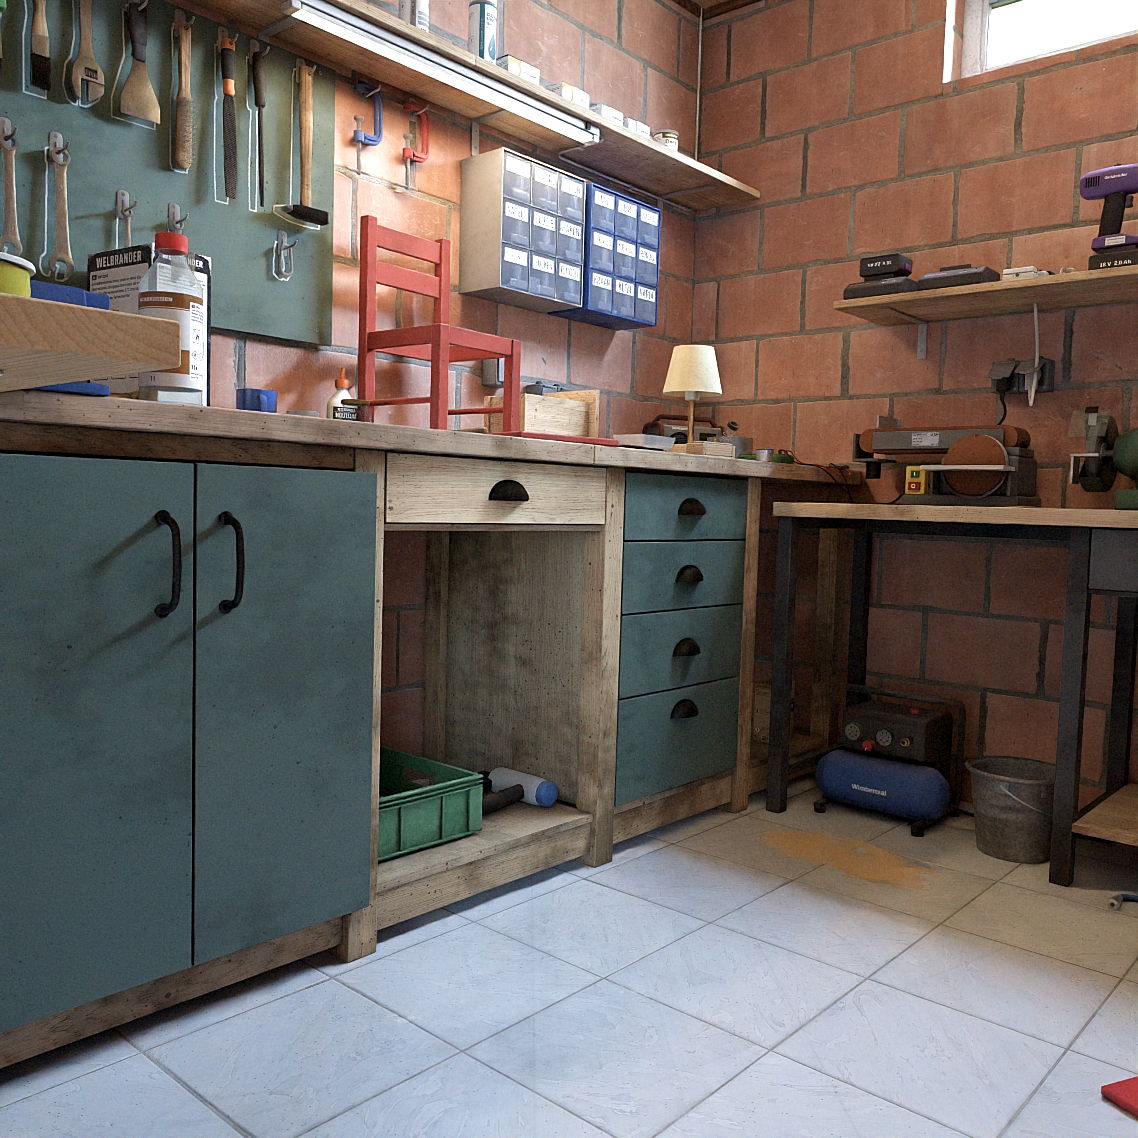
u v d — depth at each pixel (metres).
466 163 2.512
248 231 2.087
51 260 1.776
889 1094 1.358
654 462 2.182
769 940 1.832
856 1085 1.377
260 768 1.521
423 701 2.532
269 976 1.638
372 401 2.236
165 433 1.402
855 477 2.896
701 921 1.908
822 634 2.944
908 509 2.323
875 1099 1.344
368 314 2.230
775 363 3.107
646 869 2.172
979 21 2.783
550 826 2.071
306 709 1.575
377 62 2.227
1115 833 2.074
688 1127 1.272
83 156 1.834
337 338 2.291
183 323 1.386
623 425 3.077
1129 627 2.429
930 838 2.436
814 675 2.965
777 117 3.076
